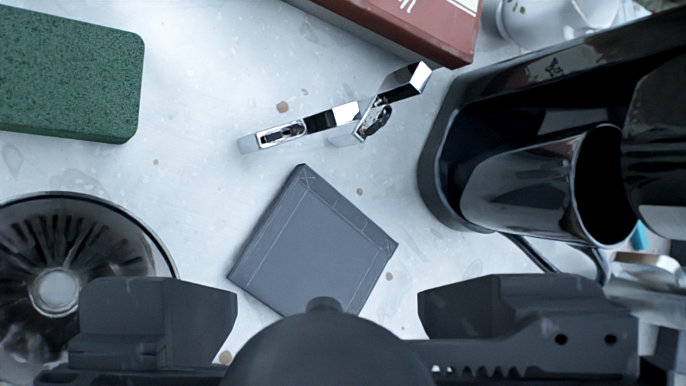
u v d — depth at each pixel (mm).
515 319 118
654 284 461
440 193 376
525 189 308
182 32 310
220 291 190
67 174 278
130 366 136
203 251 315
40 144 272
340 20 352
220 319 189
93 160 285
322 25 358
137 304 142
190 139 312
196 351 166
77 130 251
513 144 338
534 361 115
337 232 346
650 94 253
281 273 325
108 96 259
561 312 117
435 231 407
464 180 365
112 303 144
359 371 80
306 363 83
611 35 291
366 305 373
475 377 123
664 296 451
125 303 143
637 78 283
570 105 333
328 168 359
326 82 359
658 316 460
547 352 115
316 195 339
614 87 298
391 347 97
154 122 301
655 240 568
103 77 257
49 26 246
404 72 319
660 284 457
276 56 341
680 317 441
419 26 343
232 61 325
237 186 326
